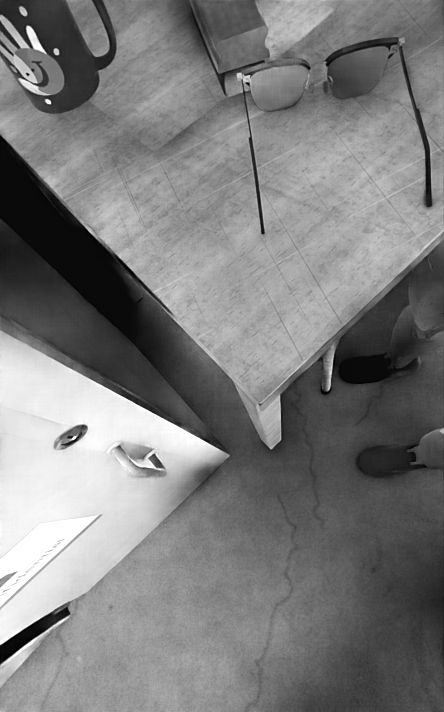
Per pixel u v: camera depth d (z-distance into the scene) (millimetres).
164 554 946
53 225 898
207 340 298
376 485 938
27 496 327
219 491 979
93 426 322
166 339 1142
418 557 875
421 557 874
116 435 370
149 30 436
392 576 869
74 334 353
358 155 339
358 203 322
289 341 289
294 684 826
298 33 403
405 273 315
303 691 821
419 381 1008
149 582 928
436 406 982
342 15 403
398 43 320
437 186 318
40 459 298
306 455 981
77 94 396
